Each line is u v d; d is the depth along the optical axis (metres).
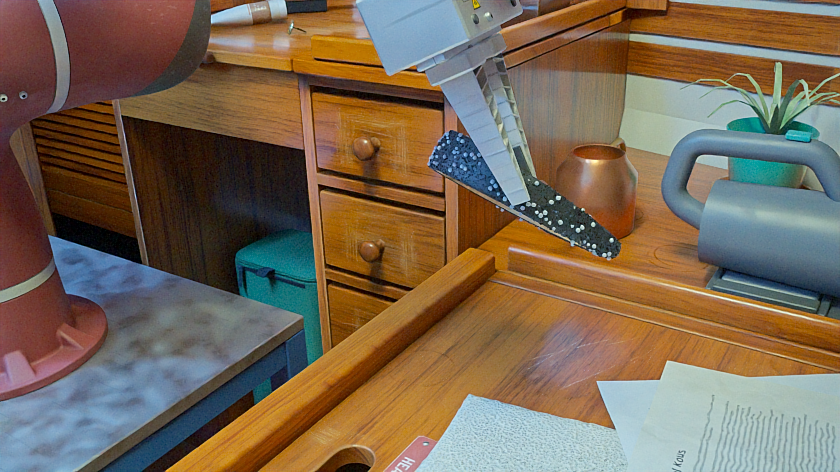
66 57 0.646
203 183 1.297
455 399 0.649
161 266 1.257
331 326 1.047
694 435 0.592
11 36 0.611
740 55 1.107
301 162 1.494
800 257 0.731
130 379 0.757
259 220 1.428
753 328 0.731
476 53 0.478
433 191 0.888
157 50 0.712
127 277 0.958
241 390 0.800
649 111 1.244
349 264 0.987
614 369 0.682
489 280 0.845
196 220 1.300
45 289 0.774
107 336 0.832
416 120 0.852
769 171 0.948
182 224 1.277
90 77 0.674
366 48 0.839
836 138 1.054
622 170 0.904
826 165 0.724
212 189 1.316
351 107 0.895
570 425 0.605
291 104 0.944
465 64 0.468
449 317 0.772
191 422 0.747
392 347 0.708
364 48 0.840
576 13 1.031
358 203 0.941
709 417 0.615
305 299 1.292
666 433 0.593
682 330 0.740
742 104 1.132
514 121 0.523
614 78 1.203
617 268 0.798
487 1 0.482
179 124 1.071
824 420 0.608
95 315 0.853
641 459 0.565
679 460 0.562
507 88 0.527
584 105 1.121
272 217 1.456
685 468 0.555
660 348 0.711
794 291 0.764
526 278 0.843
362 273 0.980
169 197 1.243
